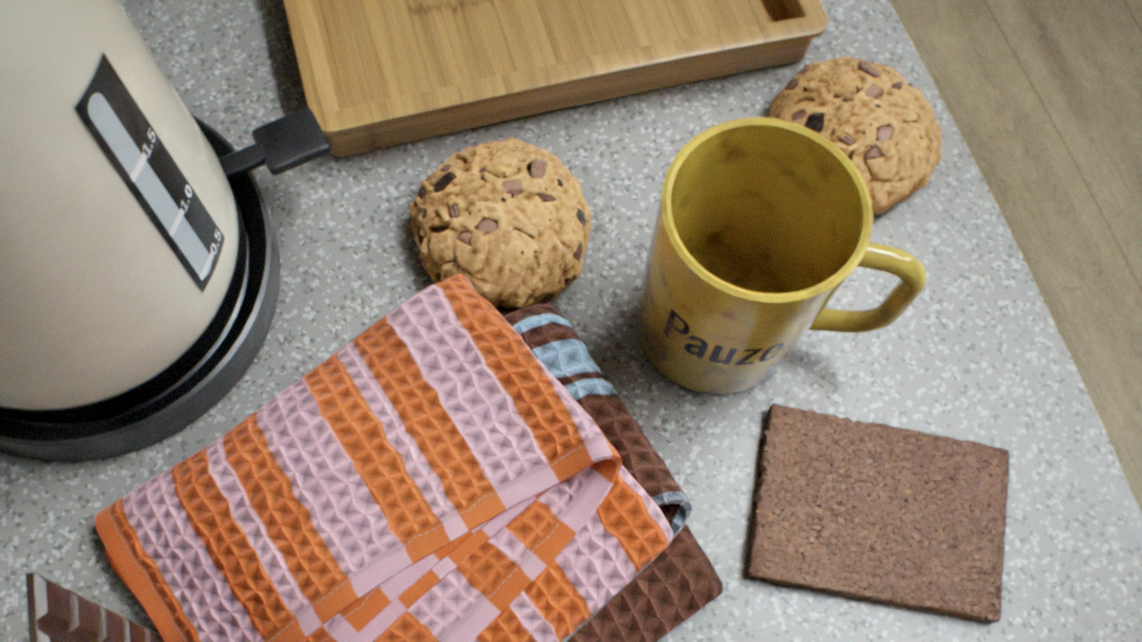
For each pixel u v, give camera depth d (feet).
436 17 1.623
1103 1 5.348
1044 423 1.466
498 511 1.274
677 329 1.327
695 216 1.411
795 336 1.313
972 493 1.409
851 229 1.246
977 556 1.385
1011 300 1.520
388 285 1.522
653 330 1.400
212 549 1.298
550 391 1.290
